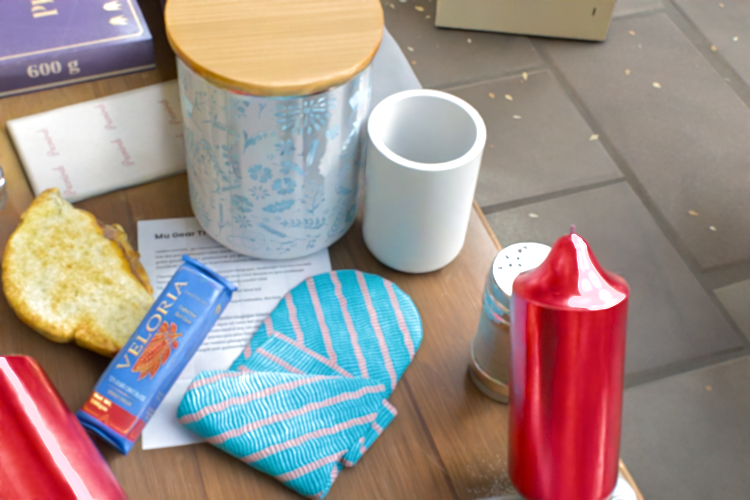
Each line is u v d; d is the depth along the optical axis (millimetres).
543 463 556
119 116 794
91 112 795
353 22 627
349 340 669
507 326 600
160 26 872
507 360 622
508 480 617
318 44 612
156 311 619
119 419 598
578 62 2161
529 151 1979
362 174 710
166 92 815
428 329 685
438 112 687
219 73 590
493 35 2202
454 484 613
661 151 2000
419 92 679
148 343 612
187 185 757
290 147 628
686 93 2114
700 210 1903
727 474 1555
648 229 1866
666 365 1677
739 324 1742
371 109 815
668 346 1700
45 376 593
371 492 607
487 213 1873
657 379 1661
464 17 2177
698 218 1890
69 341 645
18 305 649
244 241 695
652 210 1903
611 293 531
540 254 610
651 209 1904
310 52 607
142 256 710
